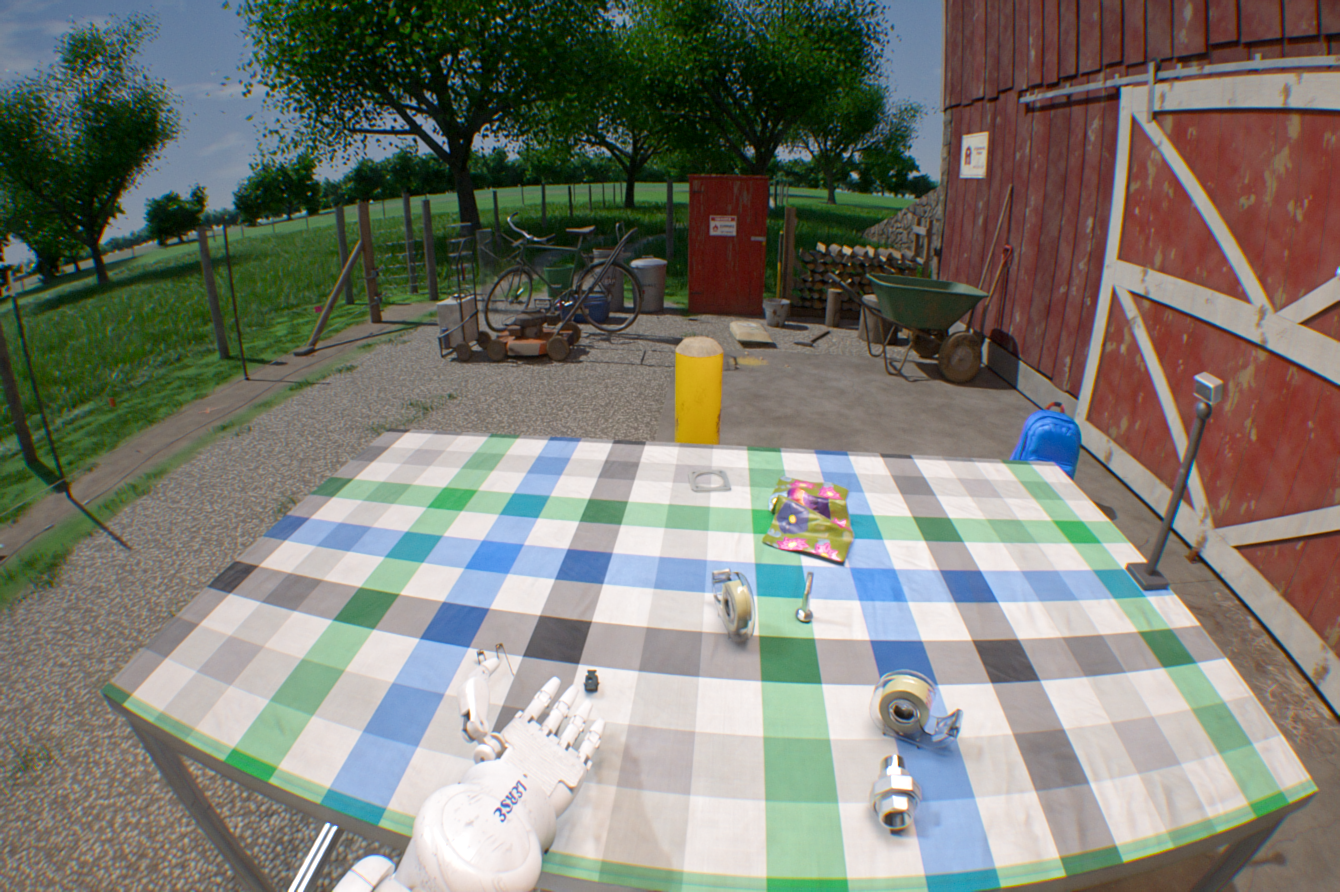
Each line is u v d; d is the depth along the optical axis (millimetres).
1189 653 529
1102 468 2741
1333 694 947
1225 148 1560
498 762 343
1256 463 1533
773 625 679
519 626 683
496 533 872
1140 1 1934
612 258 4707
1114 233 2528
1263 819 305
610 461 1095
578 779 399
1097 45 2436
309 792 448
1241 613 1522
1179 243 1994
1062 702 516
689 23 16478
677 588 750
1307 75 965
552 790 370
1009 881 355
